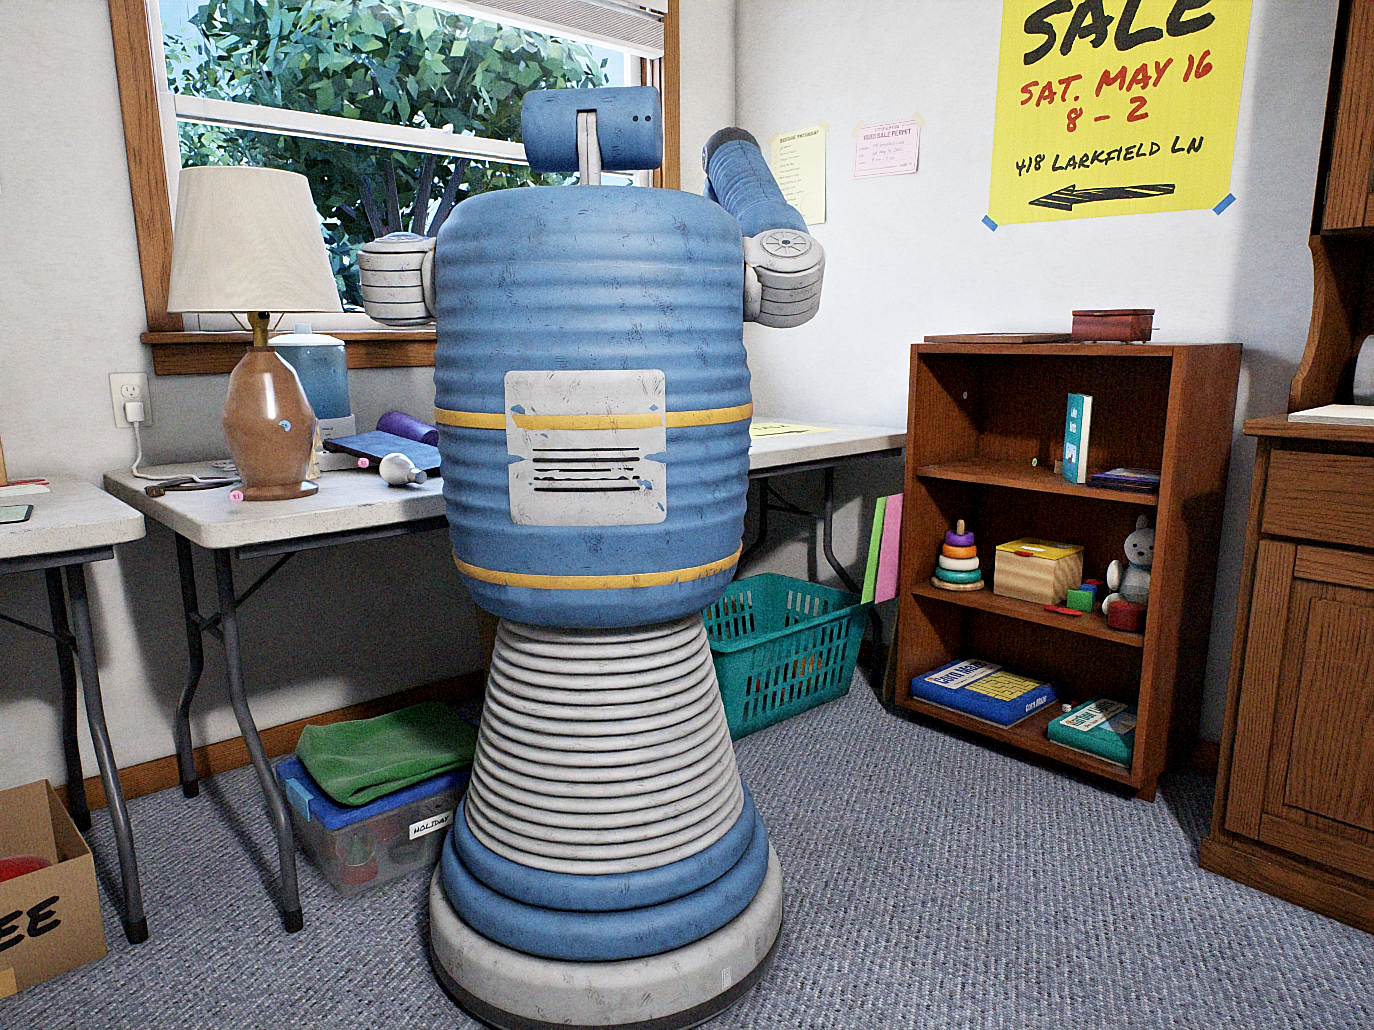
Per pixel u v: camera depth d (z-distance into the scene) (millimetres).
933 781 2125
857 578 2860
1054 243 2256
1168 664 1960
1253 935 1580
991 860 1808
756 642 2252
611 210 1195
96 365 1915
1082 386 2234
